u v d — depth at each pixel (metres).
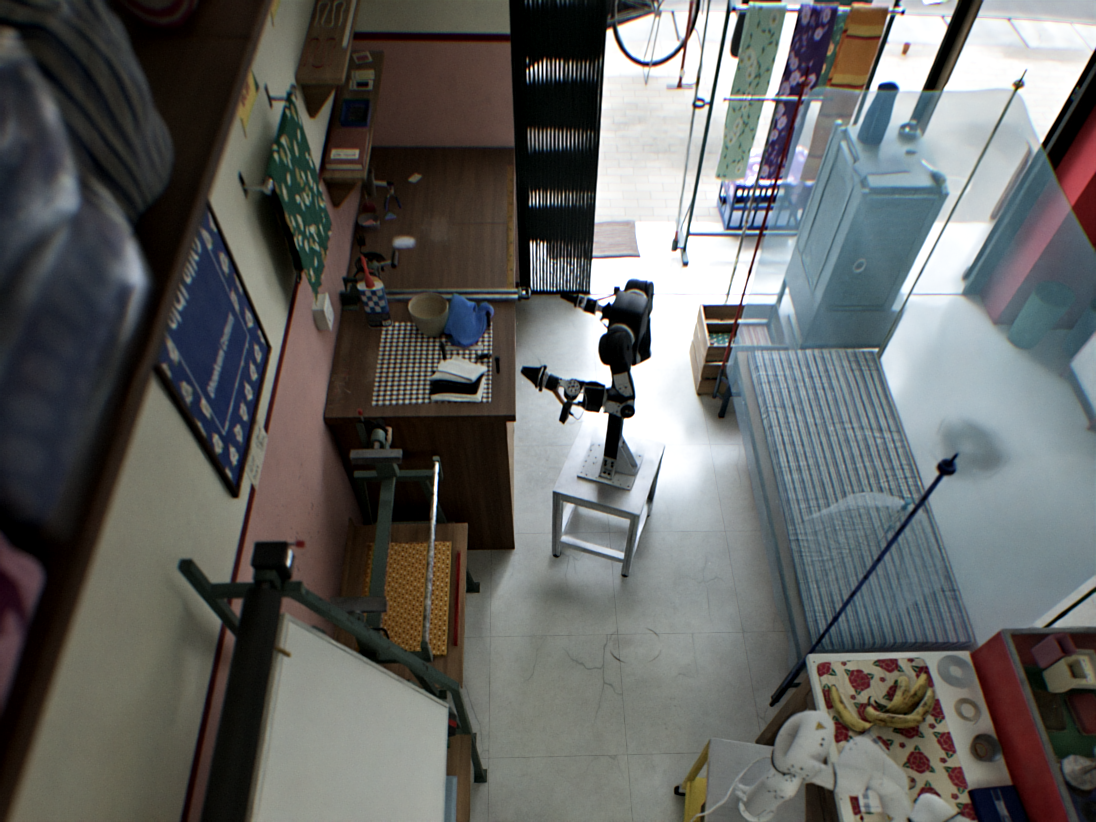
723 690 3.007
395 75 3.102
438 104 3.208
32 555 0.669
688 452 3.609
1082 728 2.219
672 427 3.685
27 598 0.615
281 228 2.116
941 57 3.007
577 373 3.851
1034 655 2.072
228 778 1.244
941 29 5.765
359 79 2.845
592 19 2.970
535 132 3.349
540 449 3.595
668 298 4.155
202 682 1.562
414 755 1.819
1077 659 1.971
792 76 3.406
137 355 0.793
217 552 1.649
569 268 3.986
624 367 2.246
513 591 3.206
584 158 3.461
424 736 1.878
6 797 0.572
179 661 1.463
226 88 1.052
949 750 2.097
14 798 0.581
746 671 3.050
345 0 2.508
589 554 3.307
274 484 2.020
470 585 3.166
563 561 3.286
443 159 3.239
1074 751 2.214
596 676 3.023
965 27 2.873
